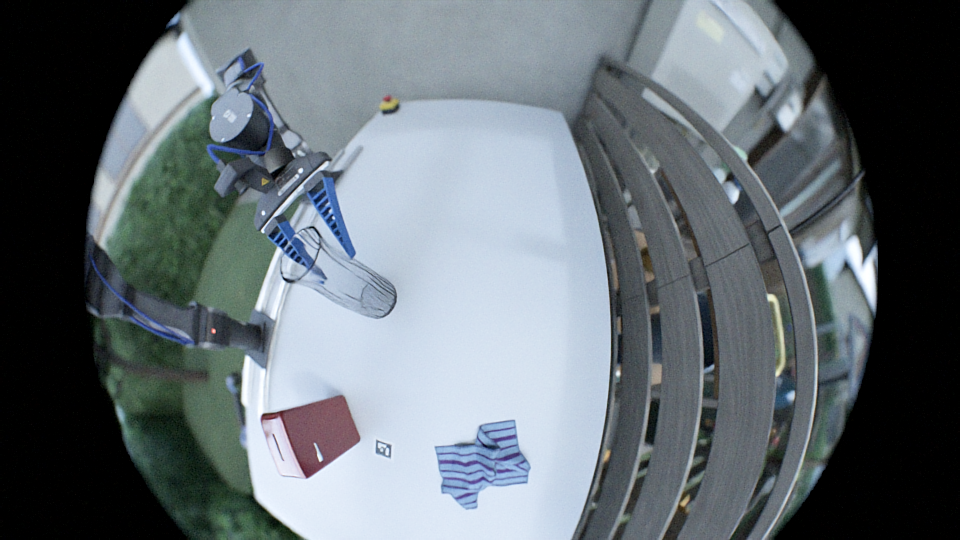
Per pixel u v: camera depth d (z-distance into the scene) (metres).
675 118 0.390
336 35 0.332
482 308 0.332
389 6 0.277
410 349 0.301
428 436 0.244
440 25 0.395
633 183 0.407
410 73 0.608
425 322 0.320
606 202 0.557
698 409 0.141
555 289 0.347
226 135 0.054
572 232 0.397
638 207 0.394
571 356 0.300
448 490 0.190
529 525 0.161
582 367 0.291
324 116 0.758
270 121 0.099
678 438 0.149
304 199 0.406
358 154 0.502
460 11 0.338
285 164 0.135
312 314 0.313
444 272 0.356
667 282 0.289
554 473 0.213
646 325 0.333
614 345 0.439
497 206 0.417
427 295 0.338
